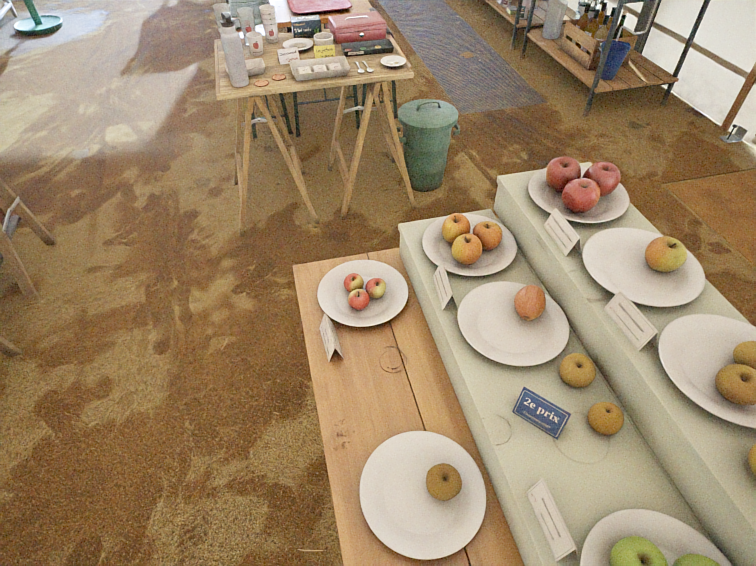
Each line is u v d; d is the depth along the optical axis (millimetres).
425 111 2525
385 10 4893
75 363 2017
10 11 4951
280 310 2199
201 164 3023
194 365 2002
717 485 703
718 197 2726
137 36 4477
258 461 1721
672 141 3133
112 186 2873
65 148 3166
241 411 1855
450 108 2569
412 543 821
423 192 2797
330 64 2123
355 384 1047
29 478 1693
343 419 991
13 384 1952
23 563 1513
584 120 3334
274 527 1571
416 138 2543
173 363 2010
